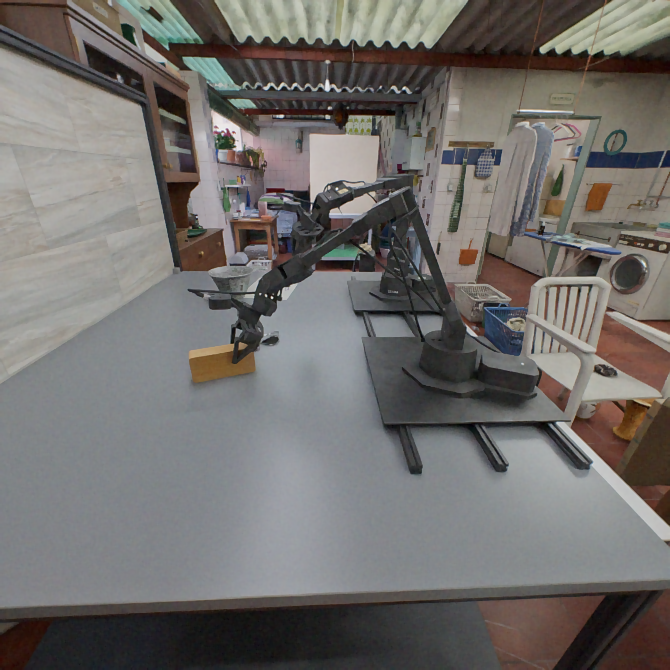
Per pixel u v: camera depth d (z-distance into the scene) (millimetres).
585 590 408
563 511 487
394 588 391
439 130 3956
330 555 424
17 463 549
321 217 998
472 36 3065
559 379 1622
